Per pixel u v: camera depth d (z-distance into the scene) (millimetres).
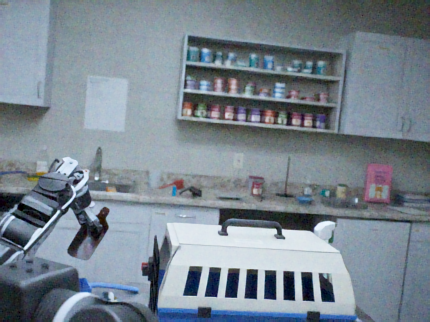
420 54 3915
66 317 672
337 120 3960
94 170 3986
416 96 3953
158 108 4023
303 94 4153
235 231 1399
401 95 3928
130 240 3498
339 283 1253
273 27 4078
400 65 3912
